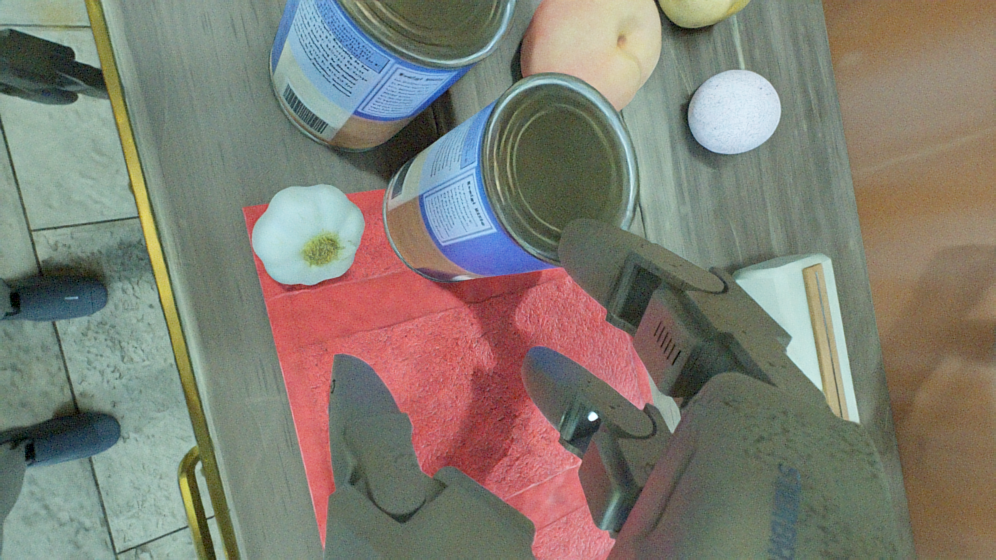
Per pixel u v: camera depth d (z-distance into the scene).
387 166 0.292
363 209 0.279
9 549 0.848
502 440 0.314
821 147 0.508
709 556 0.080
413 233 0.256
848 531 0.082
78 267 0.910
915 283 0.510
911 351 0.525
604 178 0.217
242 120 0.256
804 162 0.493
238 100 0.256
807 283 0.385
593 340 0.352
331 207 0.232
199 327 0.243
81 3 0.932
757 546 0.080
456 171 0.207
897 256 0.518
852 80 0.519
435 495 0.109
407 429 0.118
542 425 0.328
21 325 0.870
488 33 0.198
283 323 0.257
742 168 0.446
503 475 0.313
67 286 0.878
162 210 0.238
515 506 0.316
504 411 0.315
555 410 0.196
